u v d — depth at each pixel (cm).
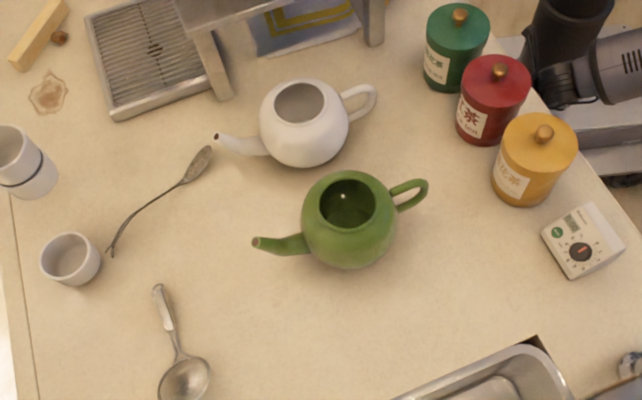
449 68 81.7
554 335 69.5
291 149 75.0
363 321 71.9
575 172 79.6
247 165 84.0
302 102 84.6
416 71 89.9
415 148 83.3
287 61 92.7
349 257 67.6
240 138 77.9
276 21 96.4
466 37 78.3
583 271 69.9
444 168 81.4
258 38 95.1
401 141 84.0
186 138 87.0
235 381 69.6
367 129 85.4
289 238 71.3
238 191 82.0
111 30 95.7
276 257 76.8
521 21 210.0
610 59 106.1
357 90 77.4
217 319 73.4
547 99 118.0
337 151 78.7
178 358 71.4
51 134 89.2
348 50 92.9
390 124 85.5
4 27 101.0
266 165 83.7
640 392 40.0
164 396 69.4
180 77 92.2
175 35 93.9
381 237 67.3
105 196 83.2
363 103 87.7
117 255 78.7
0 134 68.9
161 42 93.7
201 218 80.4
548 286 72.3
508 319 70.8
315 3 97.7
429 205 78.8
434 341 70.2
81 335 73.7
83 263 72.7
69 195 83.8
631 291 71.3
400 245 76.4
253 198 81.3
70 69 95.3
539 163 68.4
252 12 75.8
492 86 74.1
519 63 75.7
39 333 74.2
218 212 80.7
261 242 66.9
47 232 81.1
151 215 81.2
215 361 70.9
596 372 67.1
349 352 70.3
